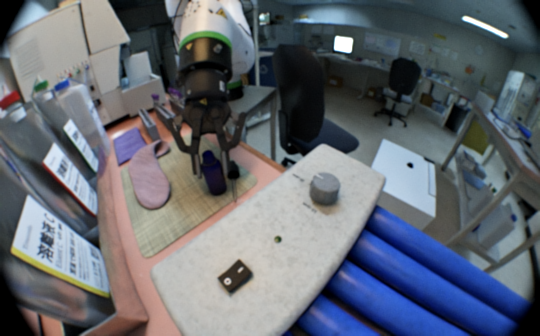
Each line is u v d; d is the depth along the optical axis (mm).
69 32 228
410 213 707
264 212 137
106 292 107
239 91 861
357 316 109
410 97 2111
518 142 437
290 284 94
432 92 3622
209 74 243
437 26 2851
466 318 57
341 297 106
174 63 2162
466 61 2702
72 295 64
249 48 373
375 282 104
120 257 165
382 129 2147
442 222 997
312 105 769
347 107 2692
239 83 844
